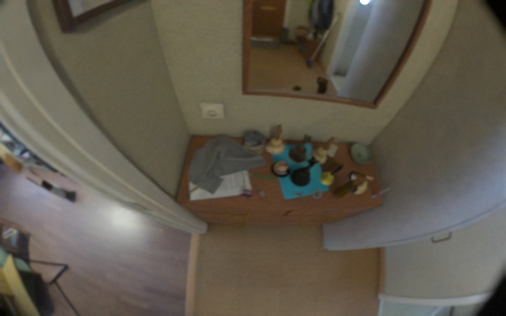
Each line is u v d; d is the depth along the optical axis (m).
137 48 0.345
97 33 0.202
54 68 0.143
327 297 0.973
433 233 0.342
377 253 1.147
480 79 0.149
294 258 1.199
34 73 0.104
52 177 1.500
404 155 0.581
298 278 1.099
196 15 0.374
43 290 0.616
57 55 0.138
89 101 0.240
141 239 1.249
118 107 0.330
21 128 0.125
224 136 0.858
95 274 0.983
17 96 0.091
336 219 0.988
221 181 0.728
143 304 0.904
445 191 0.337
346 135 0.817
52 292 0.665
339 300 0.939
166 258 1.177
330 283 1.047
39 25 0.077
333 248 1.081
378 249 1.168
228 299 1.006
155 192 0.512
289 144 0.840
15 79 0.079
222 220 1.035
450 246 0.454
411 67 0.409
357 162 0.786
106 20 0.207
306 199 0.689
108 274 1.013
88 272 0.976
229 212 0.782
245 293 1.039
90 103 0.243
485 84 0.134
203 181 0.727
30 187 1.368
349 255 1.174
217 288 1.059
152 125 0.499
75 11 0.118
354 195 0.691
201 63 0.527
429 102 0.419
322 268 1.133
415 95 0.491
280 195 0.700
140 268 1.100
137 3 0.269
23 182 1.388
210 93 0.646
